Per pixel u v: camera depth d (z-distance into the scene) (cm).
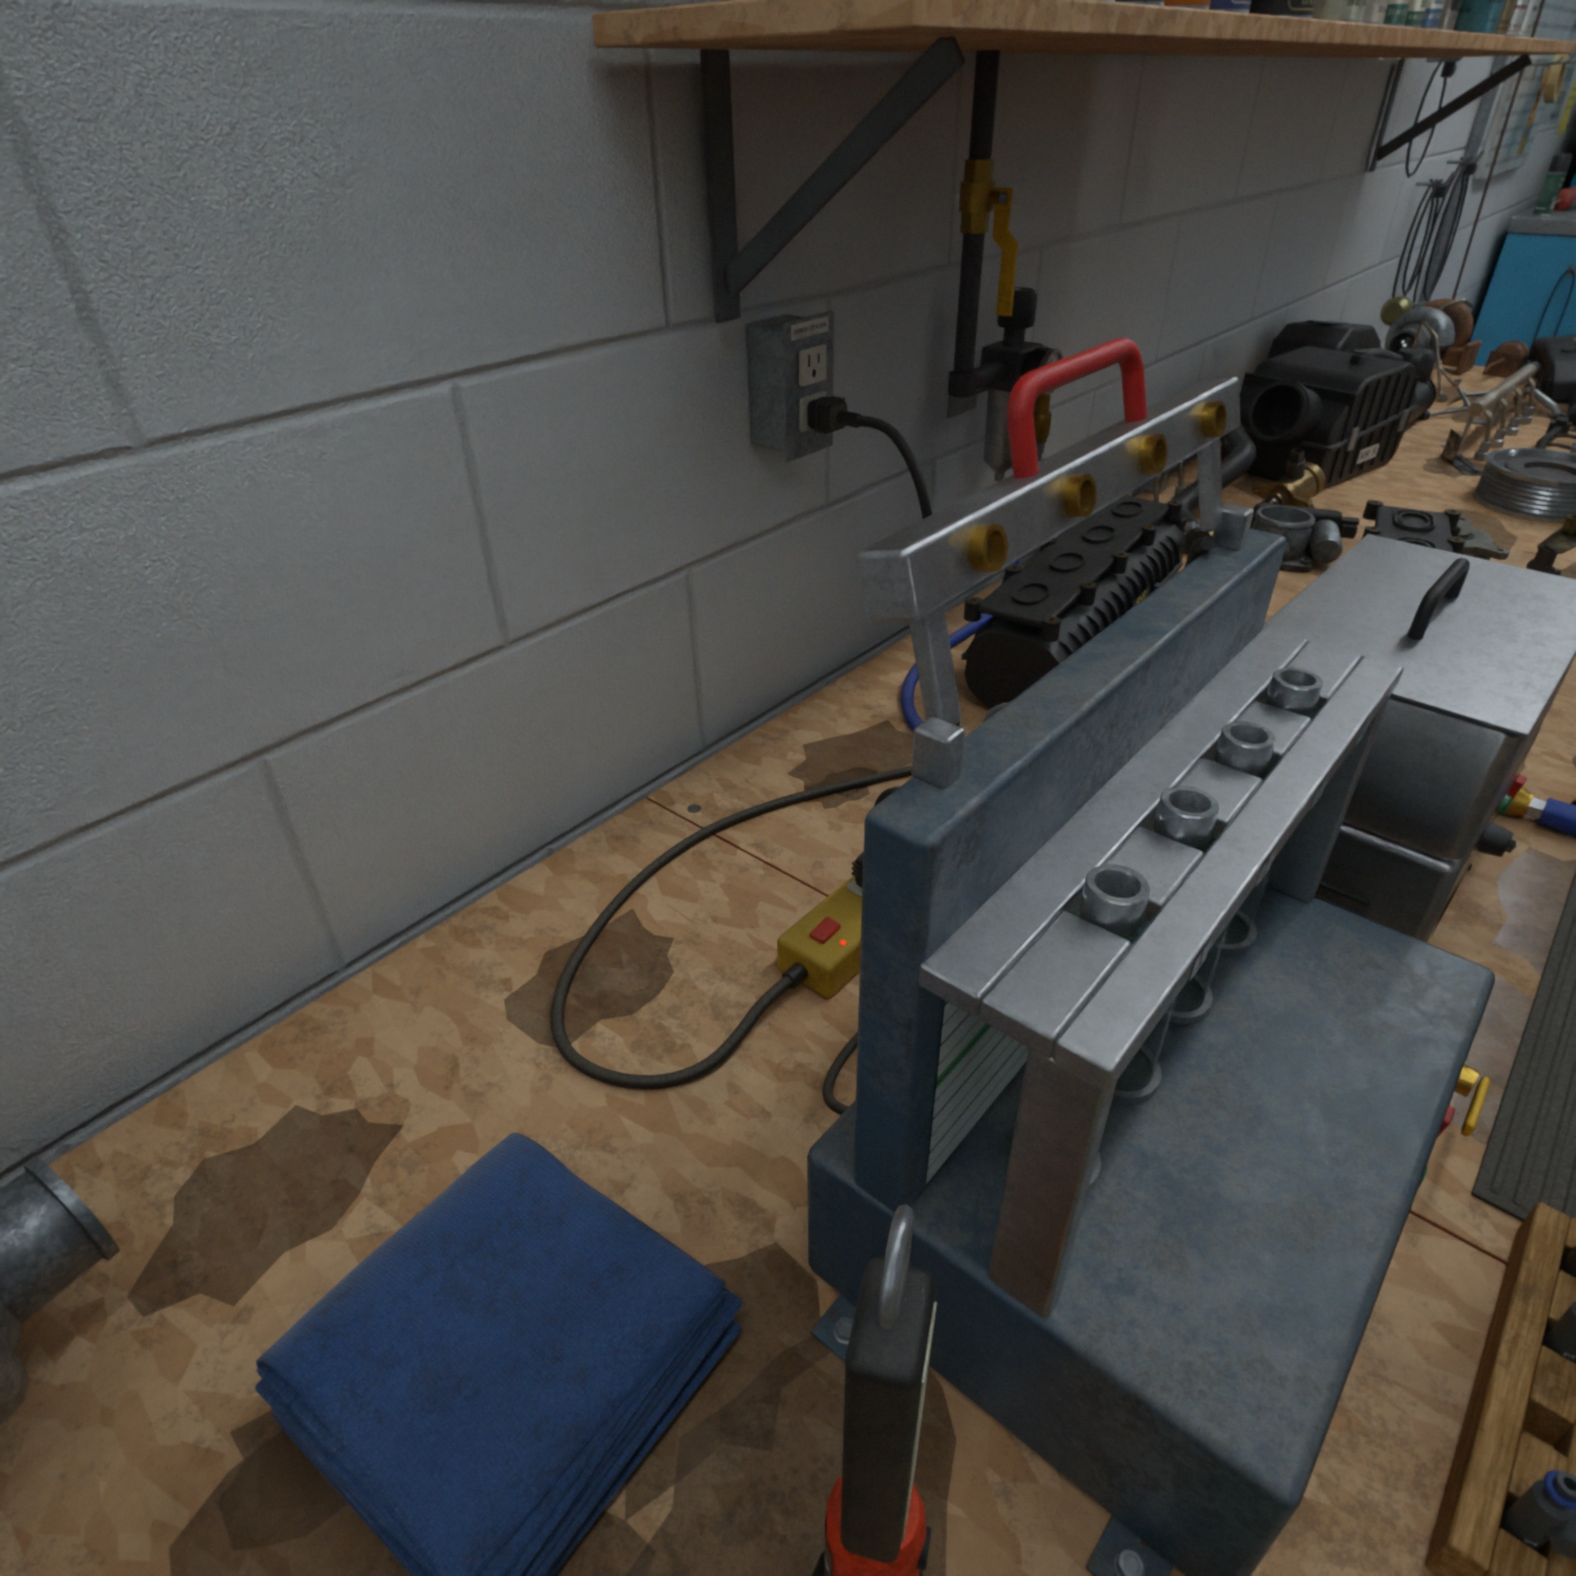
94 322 51.5
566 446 76.6
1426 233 238.6
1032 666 100.0
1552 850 85.2
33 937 60.1
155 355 54.0
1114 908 37.9
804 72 81.0
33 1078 63.1
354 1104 66.0
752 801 93.2
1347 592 75.2
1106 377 143.3
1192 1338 42.0
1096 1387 41.9
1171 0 79.1
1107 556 110.6
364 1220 59.2
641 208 74.0
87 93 48.0
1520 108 272.9
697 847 87.7
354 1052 69.6
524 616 79.4
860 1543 34.7
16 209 47.6
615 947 77.6
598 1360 47.6
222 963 70.3
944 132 96.9
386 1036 70.7
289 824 70.3
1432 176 237.2
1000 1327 44.9
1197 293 157.1
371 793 74.5
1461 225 278.6
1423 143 221.6
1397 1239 45.8
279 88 53.9
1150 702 47.0
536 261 69.1
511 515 75.0
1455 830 64.2
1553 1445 47.8
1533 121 275.6
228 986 71.3
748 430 91.2
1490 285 327.3
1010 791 37.4
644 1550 45.5
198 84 51.2
